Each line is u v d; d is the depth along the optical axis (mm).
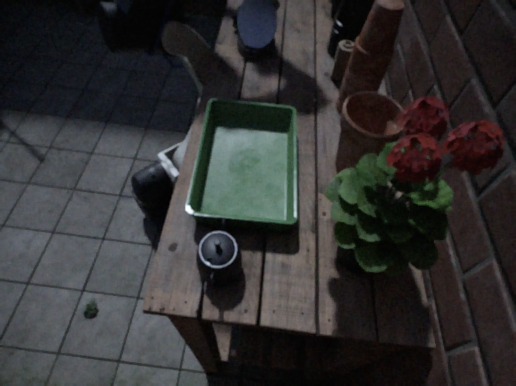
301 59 912
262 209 629
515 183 401
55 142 1823
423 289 569
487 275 432
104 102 2022
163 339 1313
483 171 460
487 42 481
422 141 321
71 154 1786
